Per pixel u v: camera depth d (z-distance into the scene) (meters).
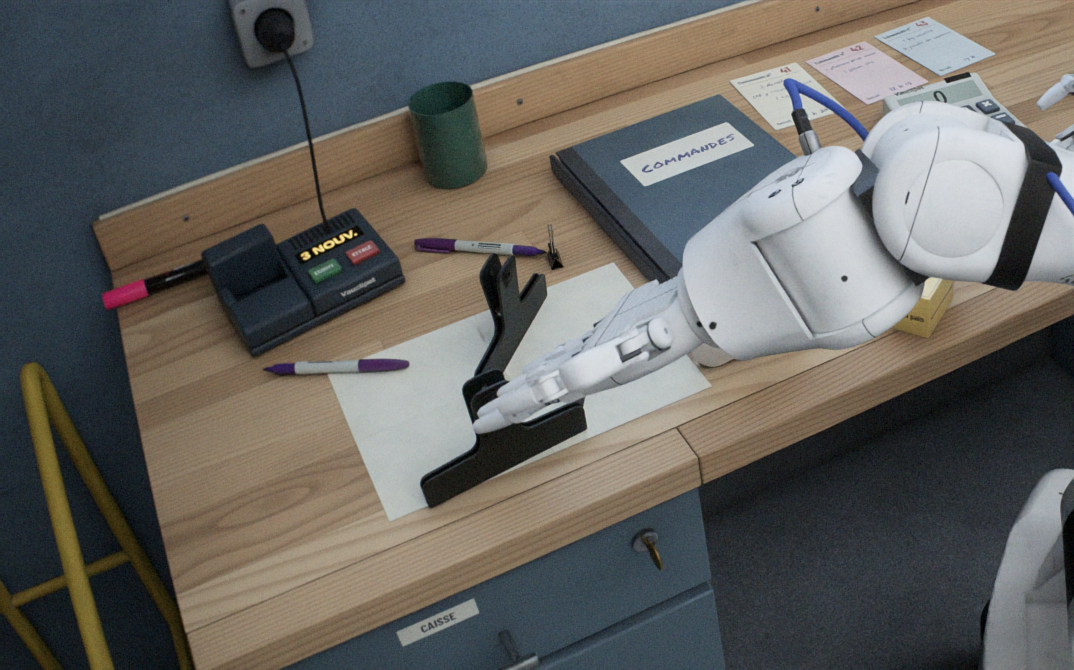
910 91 1.414
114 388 1.322
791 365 1.111
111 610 1.467
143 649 1.527
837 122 1.428
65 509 1.074
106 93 1.153
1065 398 2.223
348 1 1.257
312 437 1.044
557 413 1.026
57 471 1.096
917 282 0.699
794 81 0.735
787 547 1.971
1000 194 0.673
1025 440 2.144
